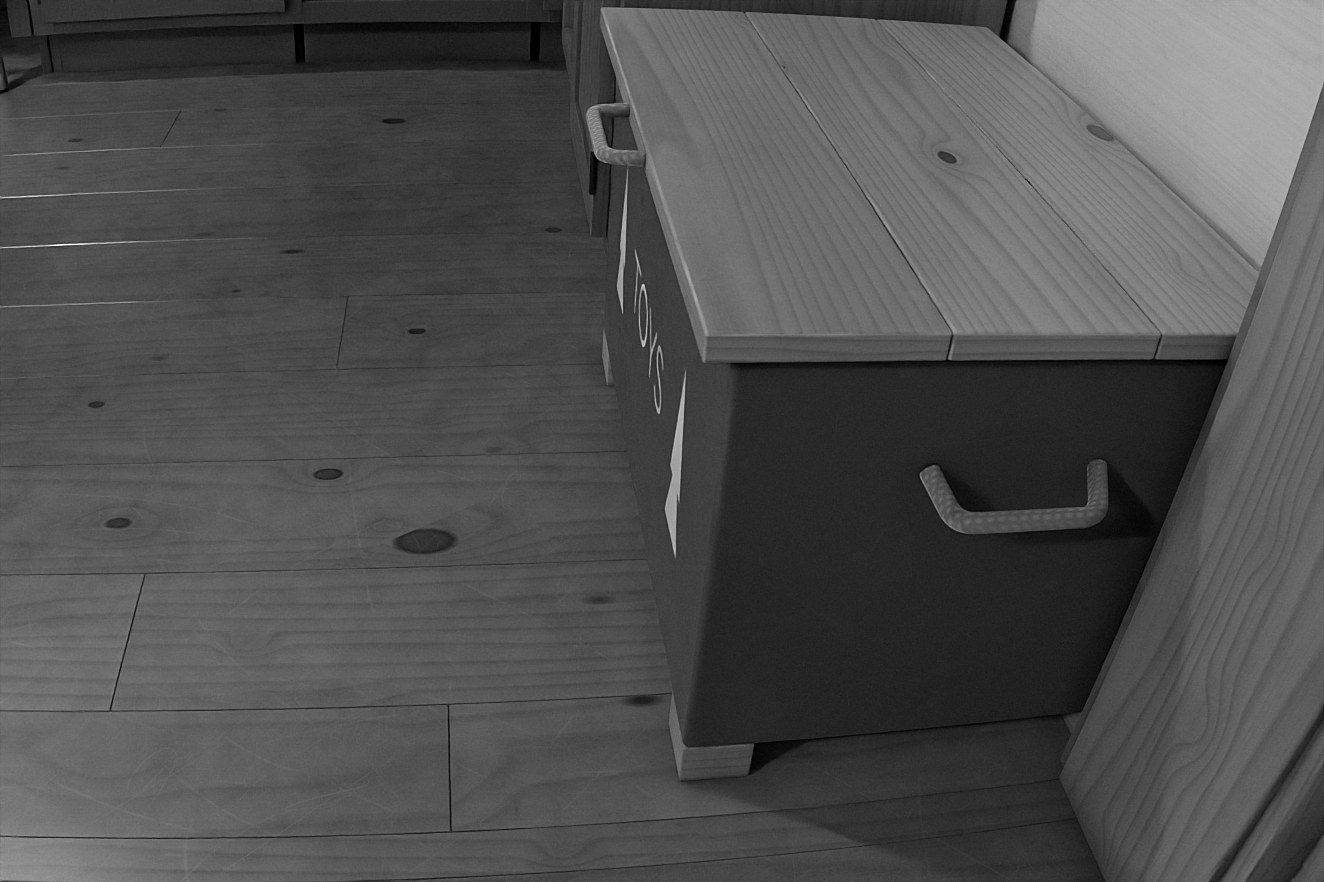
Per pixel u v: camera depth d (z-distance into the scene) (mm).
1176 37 952
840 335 661
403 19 2032
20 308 1371
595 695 963
